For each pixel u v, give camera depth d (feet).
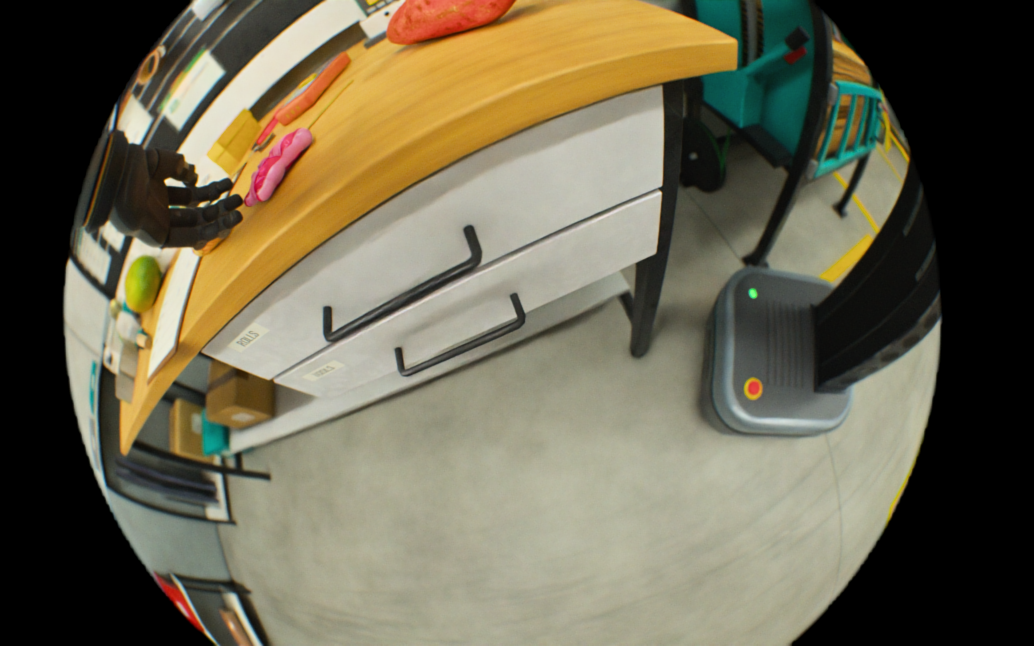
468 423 3.366
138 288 1.069
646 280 1.684
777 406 1.715
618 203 0.954
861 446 1.562
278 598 2.935
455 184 0.736
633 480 2.599
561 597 2.273
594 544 2.445
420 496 3.177
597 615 2.060
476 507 2.954
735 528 1.995
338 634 2.489
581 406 3.062
